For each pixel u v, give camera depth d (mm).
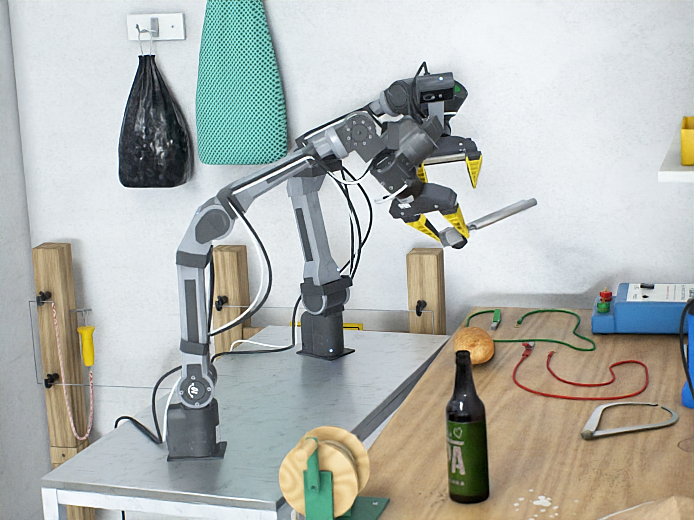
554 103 3389
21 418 3783
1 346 3680
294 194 3077
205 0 3553
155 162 3527
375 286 3601
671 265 3402
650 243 3403
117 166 3709
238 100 3438
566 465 2345
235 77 3429
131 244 3747
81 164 3734
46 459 3916
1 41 3657
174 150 3528
